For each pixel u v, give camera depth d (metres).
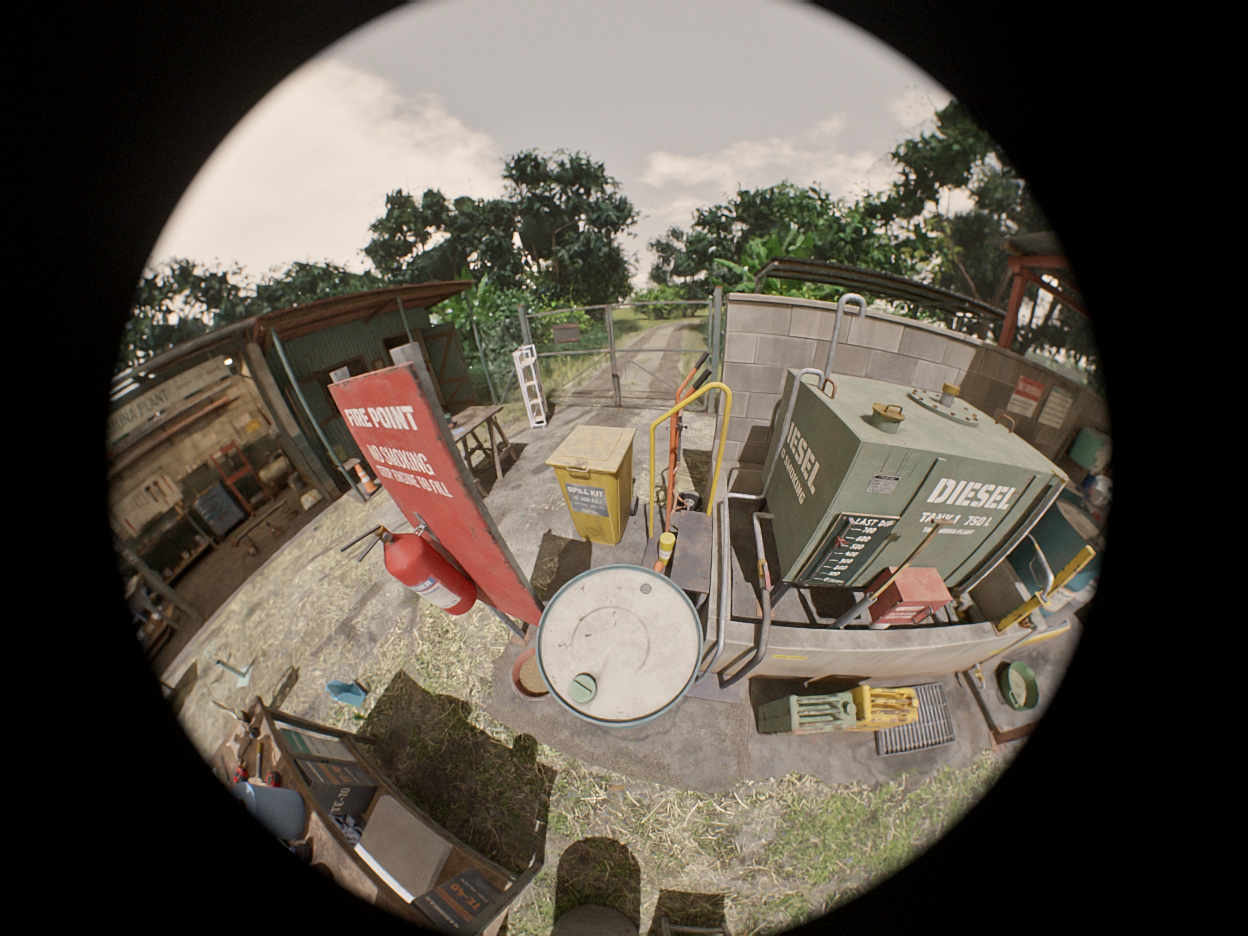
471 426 2.498
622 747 0.914
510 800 0.673
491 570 0.735
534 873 0.345
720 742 0.870
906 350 1.031
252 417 2.681
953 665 0.596
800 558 0.886
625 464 1.815
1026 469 0.316
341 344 2.975
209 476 1.910
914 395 0.802
